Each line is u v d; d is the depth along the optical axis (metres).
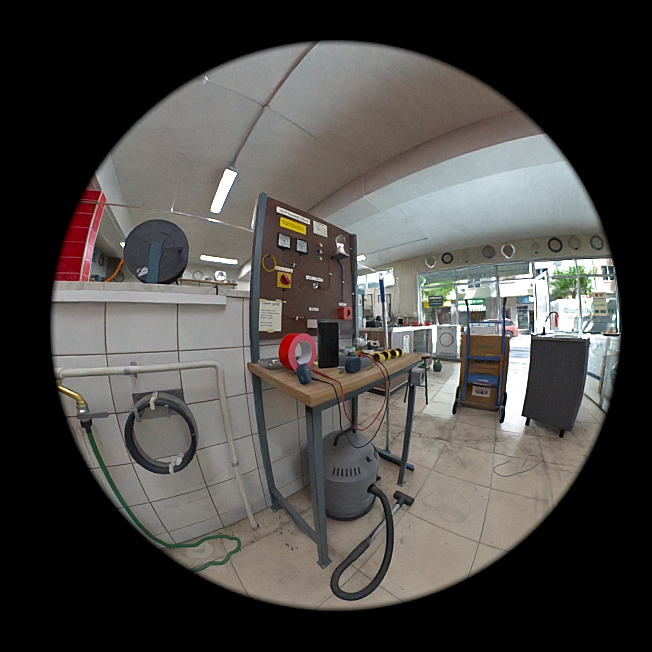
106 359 0.337
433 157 1.496
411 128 1.373
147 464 0.326
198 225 3.209
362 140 1.633
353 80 0.883
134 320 0.409
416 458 1.095
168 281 0.573
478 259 4.261
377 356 0.717
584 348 0.715
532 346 1.154
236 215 3.129
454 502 0.654
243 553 0.415
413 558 0.405
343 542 0.525
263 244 0.715
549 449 0.743
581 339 0.738
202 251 4.591
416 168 1.665
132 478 0.326
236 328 0.674
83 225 0.955
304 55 0.627
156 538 0.276
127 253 0.395
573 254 2.353
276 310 0.769
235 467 0.552
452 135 1.279
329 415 1.033
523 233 3.016
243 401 0.682
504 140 0.922
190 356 0.546
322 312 0.958
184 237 0.540
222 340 0.633
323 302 0.962
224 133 1.319
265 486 0.711
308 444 0.420
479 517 0.511
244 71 0.680
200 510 0.473
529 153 0.908
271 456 0.753
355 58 0.663
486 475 0.771
